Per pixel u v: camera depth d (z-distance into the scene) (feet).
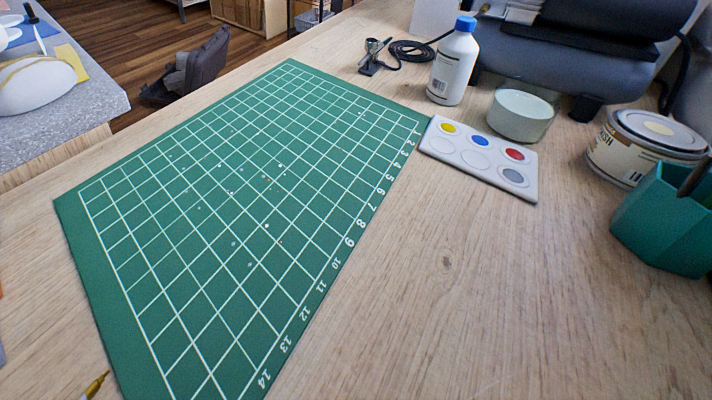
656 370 0.680
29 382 0.699
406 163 1.231
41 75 1.417
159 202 1.100
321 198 1.091
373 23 2.605
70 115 1.350
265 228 0.998
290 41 2.334
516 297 0.812
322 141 1.347
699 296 0.799
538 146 1.287
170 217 1.045
